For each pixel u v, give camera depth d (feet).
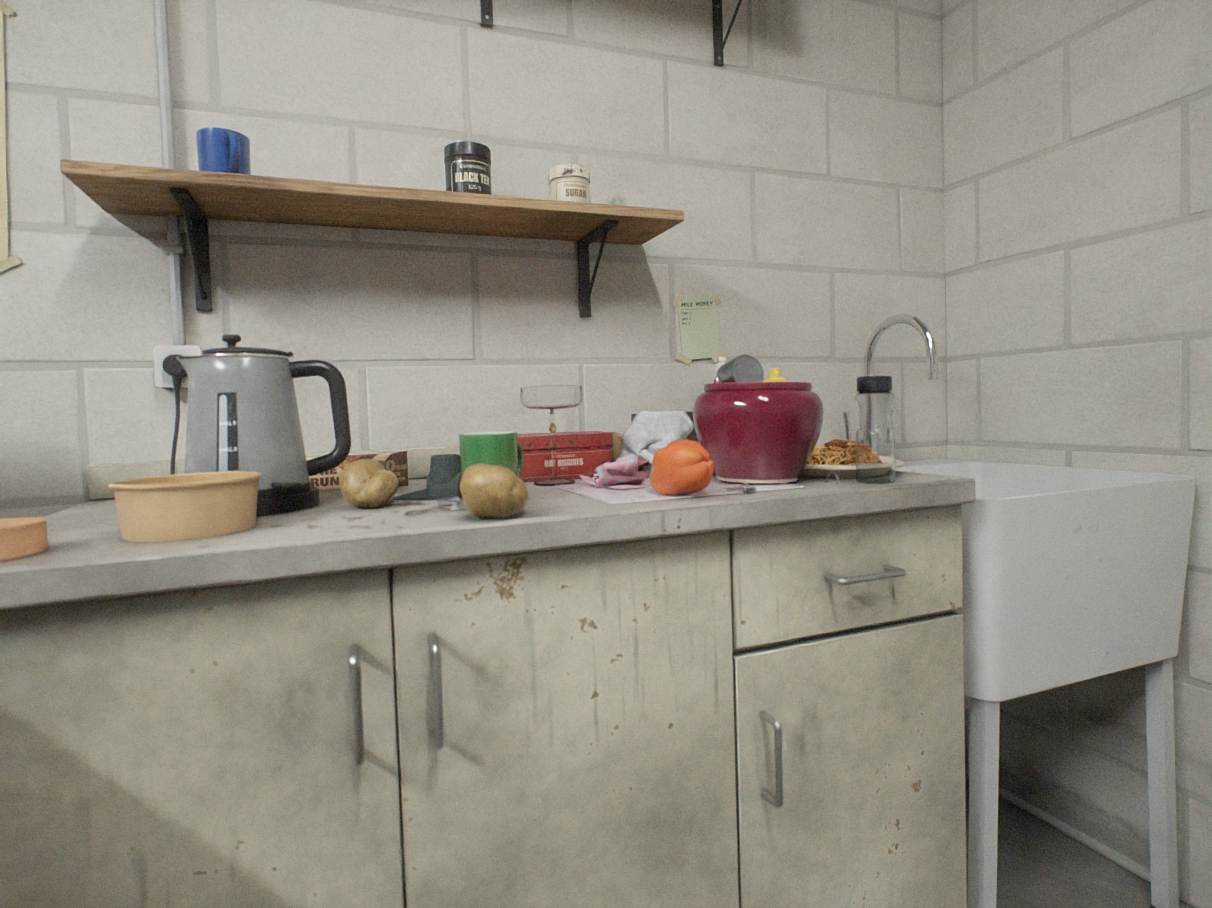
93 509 3.285
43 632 2.082
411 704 2.484
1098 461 4.819
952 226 5.857
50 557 2.116
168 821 2.214
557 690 2.686
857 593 3.215
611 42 4.789
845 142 5.542
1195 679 4.324
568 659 2.699
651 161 4.925
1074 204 4.895
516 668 2.623
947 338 5.959
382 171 4.259
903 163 5.768
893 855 3.332
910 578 3.331
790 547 3.071
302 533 2.402
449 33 4.392
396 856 2.477
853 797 3.234
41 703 2.084
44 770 2.091
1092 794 4.959
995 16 5.404
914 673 3.354
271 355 2.990
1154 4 4.373
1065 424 5.023
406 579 2.467
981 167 5.573
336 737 2.393
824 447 3.734
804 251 5.423
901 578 3.310
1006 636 3.608
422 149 4.344
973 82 5.613
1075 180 4.881
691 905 2.927
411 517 2.690
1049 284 5.092
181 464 3.806
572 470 3.935
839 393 5.578
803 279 5.424
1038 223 5.148
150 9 3.801
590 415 4.797
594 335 4.799
